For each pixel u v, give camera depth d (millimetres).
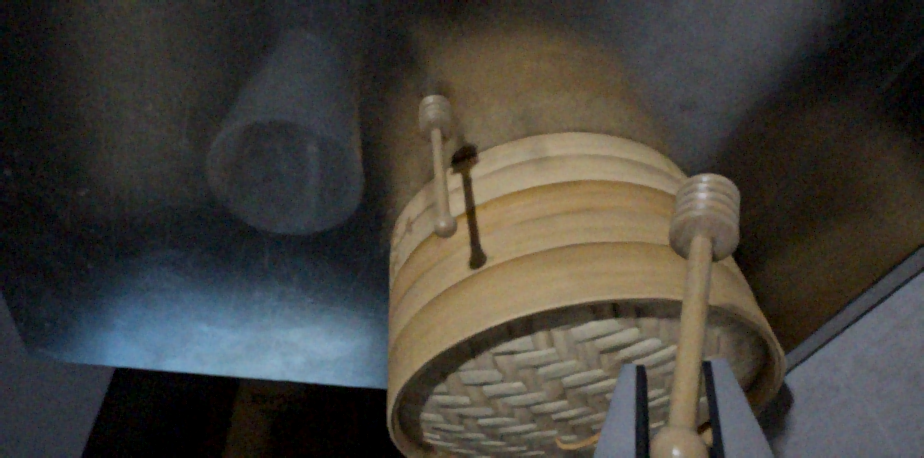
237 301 482
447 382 339
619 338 310
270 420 2158
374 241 440
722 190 184
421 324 330
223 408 2139
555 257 303
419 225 384
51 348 512
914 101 347
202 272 452
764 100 369
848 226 377
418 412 371
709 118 377
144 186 386
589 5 315
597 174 346
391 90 345
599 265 295
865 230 365
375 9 309
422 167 390
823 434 402
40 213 397
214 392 2172
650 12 321
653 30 329
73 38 309
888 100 363
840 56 350
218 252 437
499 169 364
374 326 521
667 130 382
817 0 322
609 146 370
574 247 306
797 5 324
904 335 359
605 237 309
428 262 354
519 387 331
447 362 329
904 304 361
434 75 340
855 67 356
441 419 369
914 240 335
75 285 453
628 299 283
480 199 353
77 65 320
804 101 372
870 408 373
